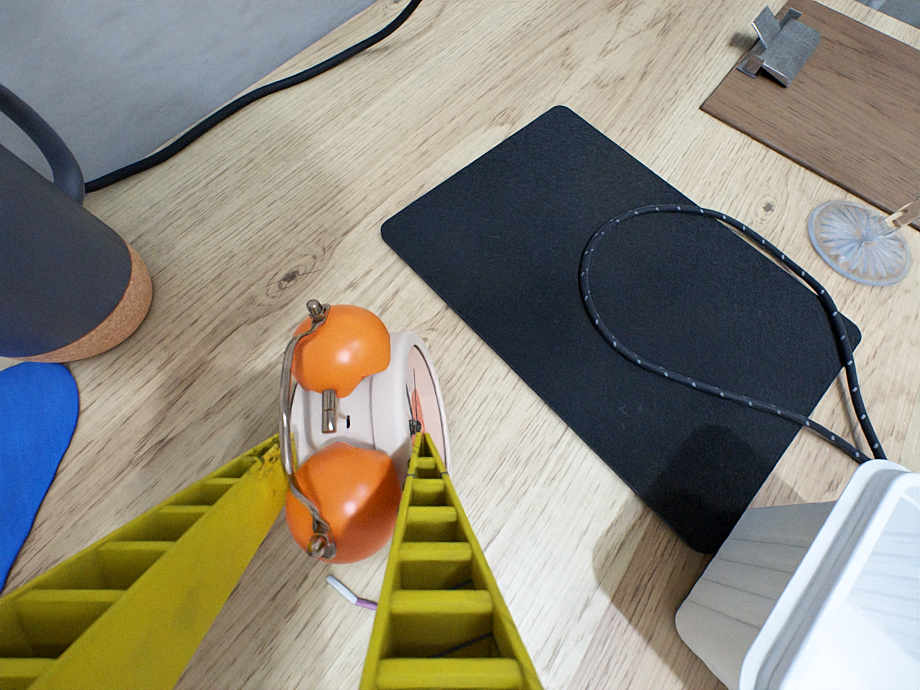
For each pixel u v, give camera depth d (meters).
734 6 0.367
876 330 0.246
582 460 0.205
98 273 0.176
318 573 0.179
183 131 0.270
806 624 0.113
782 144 0.297
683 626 0.167
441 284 0.233
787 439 0.212
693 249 0.254
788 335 0.235
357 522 0.097
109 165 0.264
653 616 0.182
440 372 0.218
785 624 0.117
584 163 0.276
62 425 0.193
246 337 0.218
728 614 0.151
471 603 0.057
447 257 0.240
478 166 0.268
